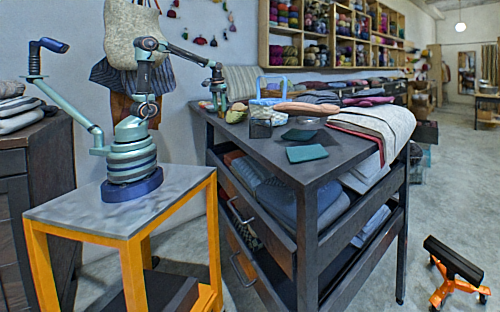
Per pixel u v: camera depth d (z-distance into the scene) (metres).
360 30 2.655
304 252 0.434
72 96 1.017
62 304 0.633
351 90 2.390
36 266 0.474
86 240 0.463
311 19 2.136
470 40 6.234
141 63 0.672
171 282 0.731
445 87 6.752
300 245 0.445
